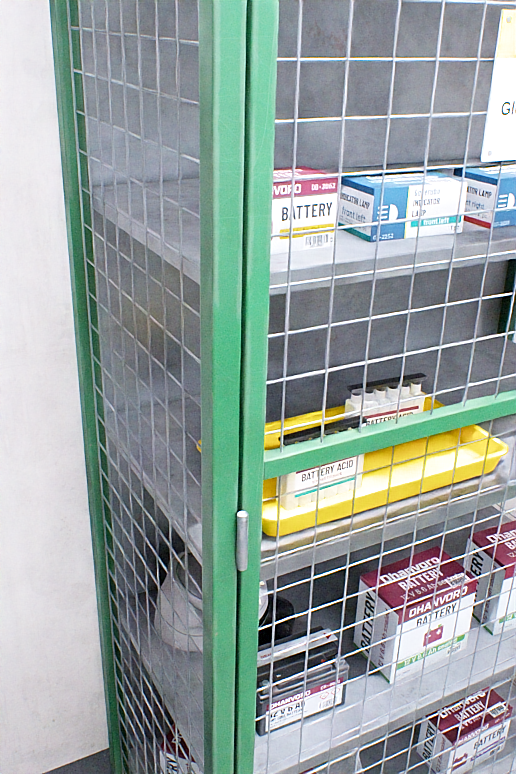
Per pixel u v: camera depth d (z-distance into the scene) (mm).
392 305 1464
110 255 1165
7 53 1003
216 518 816
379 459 1153
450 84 1330
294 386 1374
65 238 1135
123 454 1190
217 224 683
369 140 1298
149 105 1104
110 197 1049
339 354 1450
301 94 1207
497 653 1205
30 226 1104
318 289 1369
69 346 1204
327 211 841
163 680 1166
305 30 1169
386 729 1206
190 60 1106
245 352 749
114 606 1405
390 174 933
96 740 1565
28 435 1230
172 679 1264
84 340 1175
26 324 1158
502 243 913
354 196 893
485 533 1391
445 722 1534
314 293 1368
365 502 1025
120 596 1431
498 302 1595
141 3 1044
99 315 1103
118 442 1203
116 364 1241
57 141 1076
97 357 1196
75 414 1255
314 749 1152
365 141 1295
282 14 1142
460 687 1265
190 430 1223
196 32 1094
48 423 1239
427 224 907
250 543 850
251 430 789
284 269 786
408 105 1307
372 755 1602
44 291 1151
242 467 805
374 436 878
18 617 1358
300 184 811
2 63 1005
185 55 1100
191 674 1275
